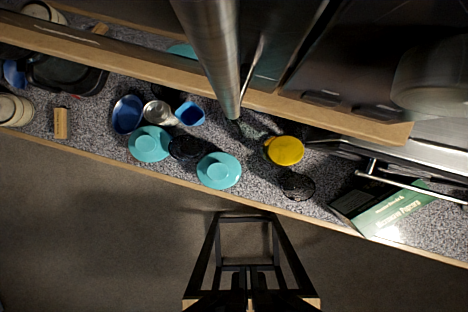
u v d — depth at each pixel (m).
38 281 1.683
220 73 0.070
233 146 0.702
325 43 0.111
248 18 0.108
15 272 1.692
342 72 0.137
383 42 0.098
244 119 0.700
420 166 0.426
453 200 0.435
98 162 1.664
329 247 1.572
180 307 1.625
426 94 0.090
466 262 0.664
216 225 1.348
